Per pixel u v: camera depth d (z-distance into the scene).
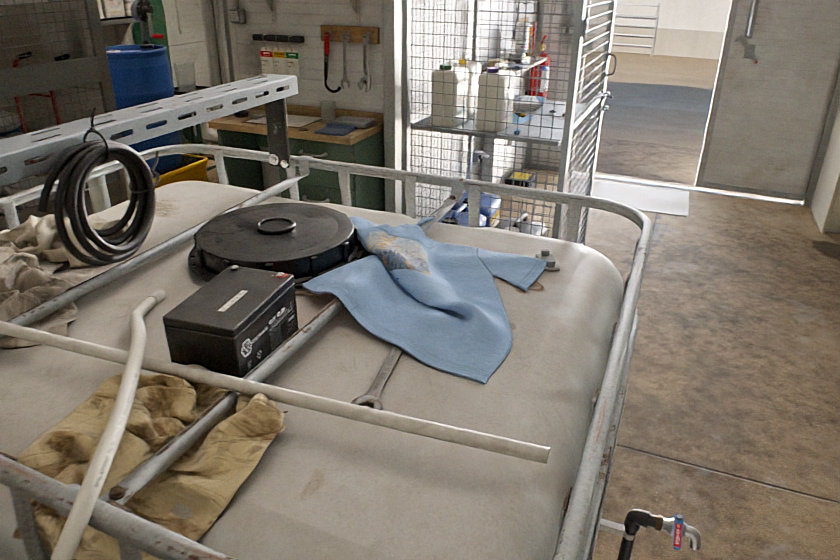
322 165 1.436
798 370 2.701
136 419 0.628
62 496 0.514
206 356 0.737
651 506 2.005
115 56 3.823
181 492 0.613
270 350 0.799
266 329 0.781
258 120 2.948
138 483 0.577
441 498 0.609
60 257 1.042
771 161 4.687
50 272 0.999
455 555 0.552
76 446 0.639
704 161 4.883
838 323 3.072
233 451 0.644
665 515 1.971
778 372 2.688
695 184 4.980
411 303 0.951
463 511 0.595
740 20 4.397
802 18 4.237
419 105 3.003
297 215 1.112
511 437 0.692
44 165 0.872
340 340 0.863
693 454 2.225
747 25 4.387
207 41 6.065
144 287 0.988
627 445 2.268
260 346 0.772
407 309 0.923
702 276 3.539
